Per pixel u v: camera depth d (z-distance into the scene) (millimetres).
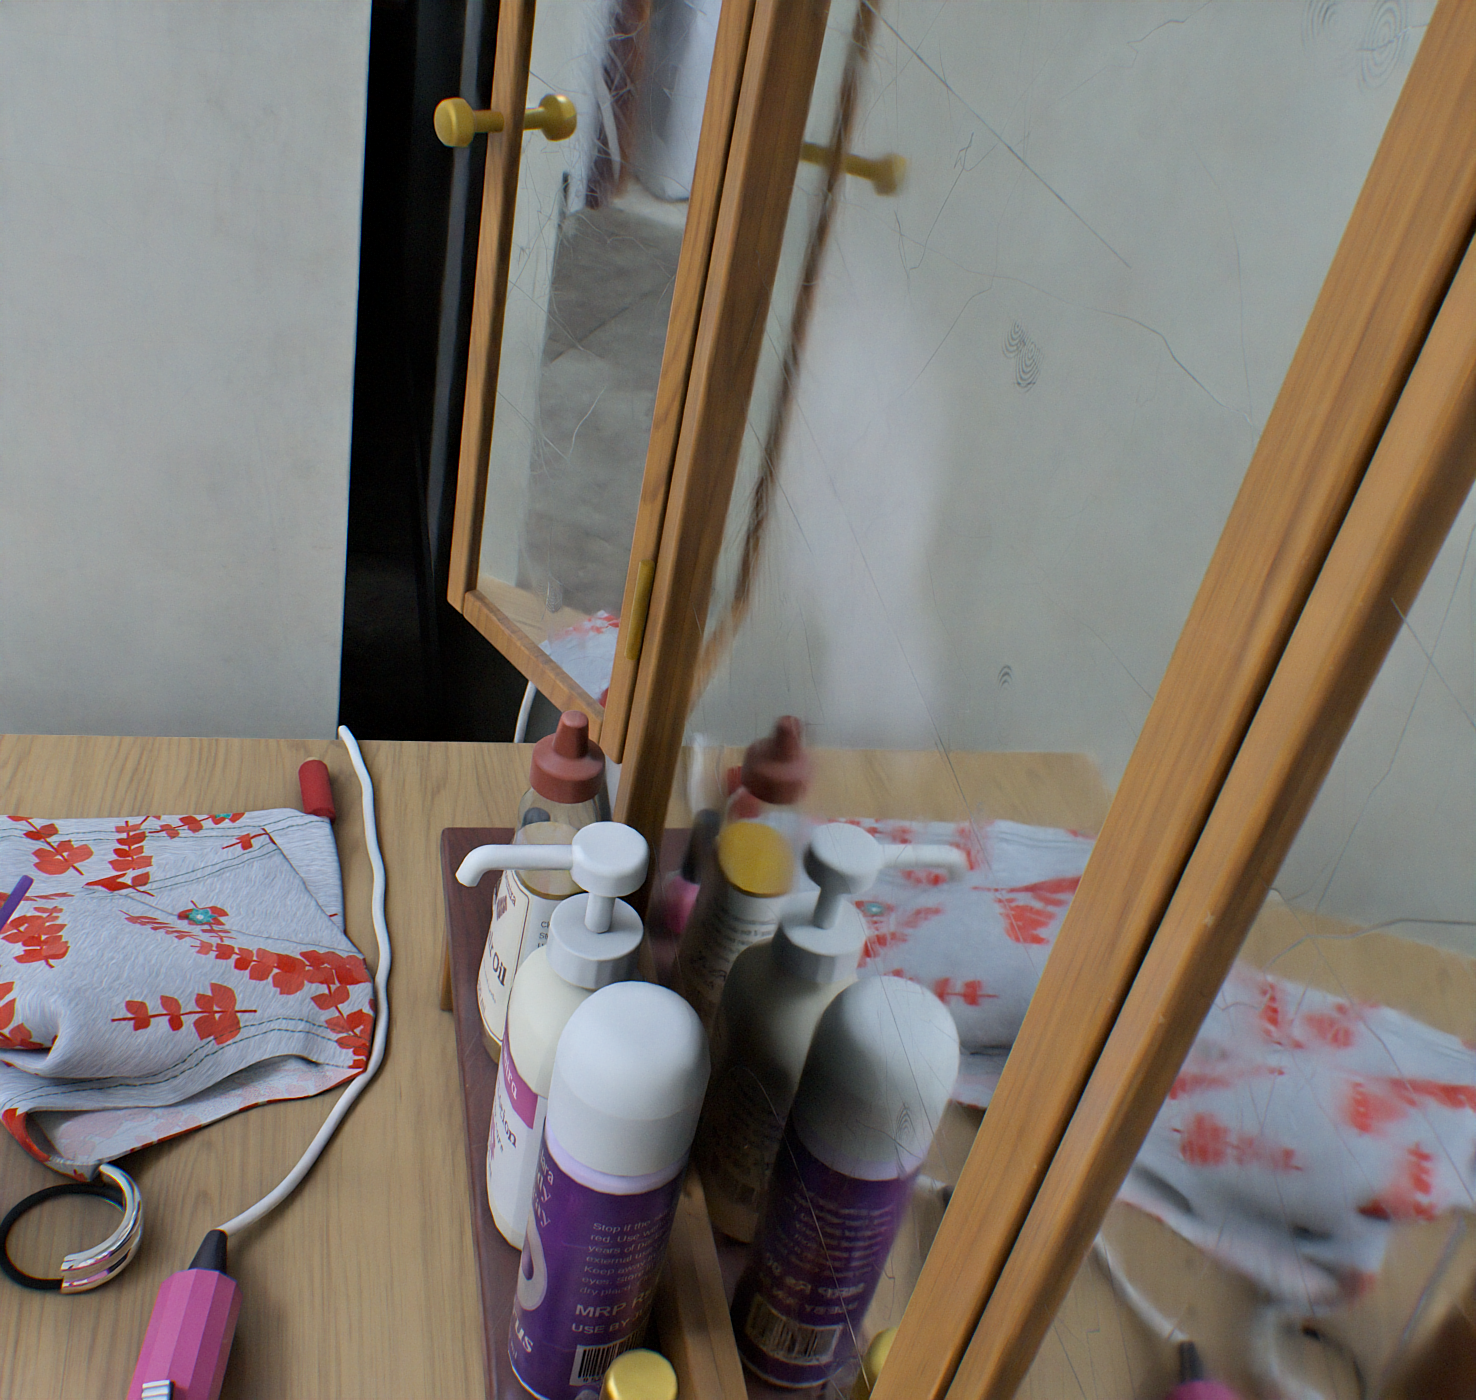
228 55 807
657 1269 531
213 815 904
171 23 793
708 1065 485
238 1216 701
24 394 890
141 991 749
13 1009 716
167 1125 737
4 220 833
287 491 957
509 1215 595
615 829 534
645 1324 551
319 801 909
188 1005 757
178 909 833
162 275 866
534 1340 542
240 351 900
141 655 1004
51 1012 717
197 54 804
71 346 879
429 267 2494
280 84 820
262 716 1050
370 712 2192
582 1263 509
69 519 940
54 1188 703
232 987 776
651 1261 520
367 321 3137
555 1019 549
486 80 1777
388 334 3109
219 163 837
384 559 2492
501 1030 656
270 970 791
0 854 844
